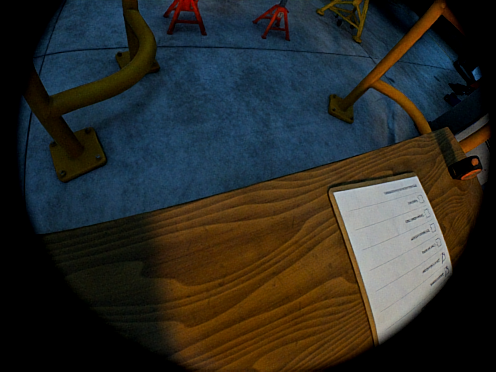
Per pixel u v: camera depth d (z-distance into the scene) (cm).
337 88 190.5
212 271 19.9
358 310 21.9
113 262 17.5
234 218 23.3
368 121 180.6
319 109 166.7
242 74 158.6
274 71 173.0
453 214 35.9
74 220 80.0
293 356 17.7
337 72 205.3
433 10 95.1
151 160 104.6
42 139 90.3
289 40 206.0
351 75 211.9
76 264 16.3
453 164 41.6
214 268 20.1
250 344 17.5
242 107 141.9
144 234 19.7
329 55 218.1
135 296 16.8
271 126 141.5
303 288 21.6
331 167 31.5
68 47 121.4
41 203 77.5
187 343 16.1
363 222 27.9
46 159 86.9
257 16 212.6
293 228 24.8
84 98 69.4
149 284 17.6
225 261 20.8
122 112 112.3
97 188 89.7
